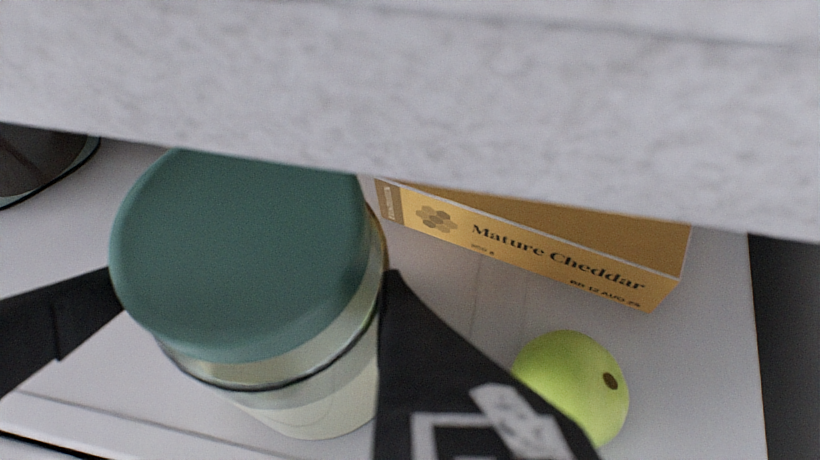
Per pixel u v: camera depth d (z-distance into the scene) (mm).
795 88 55
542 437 64
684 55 55
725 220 77
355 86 70
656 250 208
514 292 241
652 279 208
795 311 268
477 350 92
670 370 220
